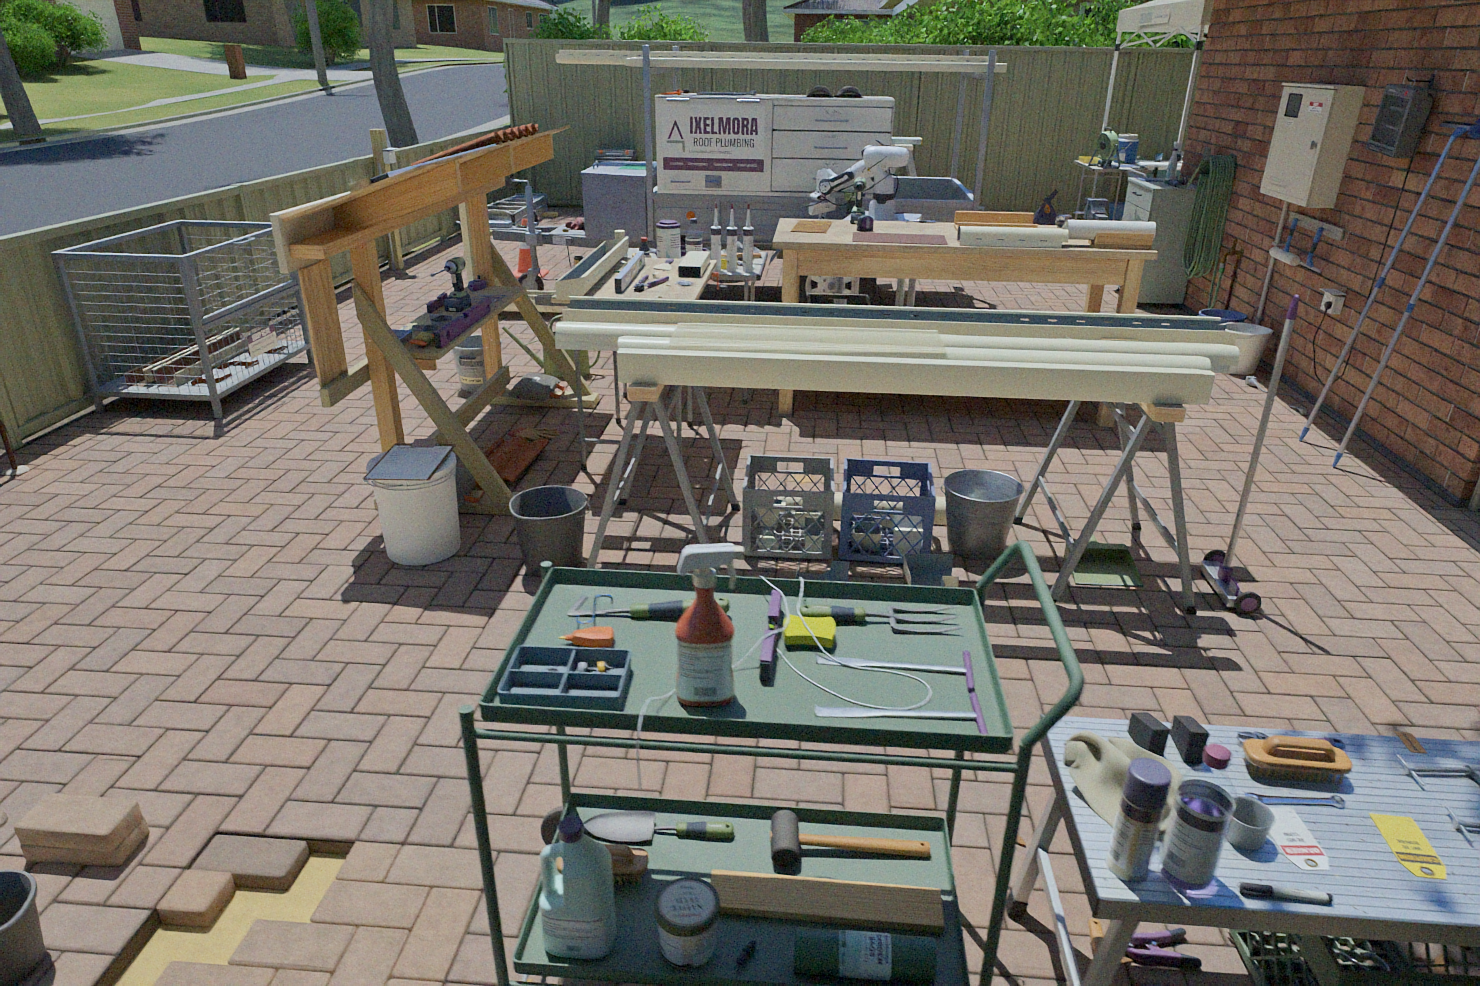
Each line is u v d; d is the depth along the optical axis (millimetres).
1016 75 10322
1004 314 3475
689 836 2000
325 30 32963
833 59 6495
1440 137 4224
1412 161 4413
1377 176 4689
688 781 2440
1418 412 4288
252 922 2088
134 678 2802
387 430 3748
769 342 3120
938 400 5161
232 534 3635
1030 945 2004
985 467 4326
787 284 4647
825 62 5982
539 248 8931
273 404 4954
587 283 3790
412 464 3362
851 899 1833
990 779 2462
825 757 1416
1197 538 3716
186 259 4450
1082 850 1585
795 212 6303
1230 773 1758
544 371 5466
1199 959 1951
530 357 5774
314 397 5064
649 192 6303
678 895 1721
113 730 2588
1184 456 4480
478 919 2044
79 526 3678
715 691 1485
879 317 3513
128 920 2030
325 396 3363
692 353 2940
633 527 3743
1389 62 4631
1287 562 3549
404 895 2099
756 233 6320
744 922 1804
